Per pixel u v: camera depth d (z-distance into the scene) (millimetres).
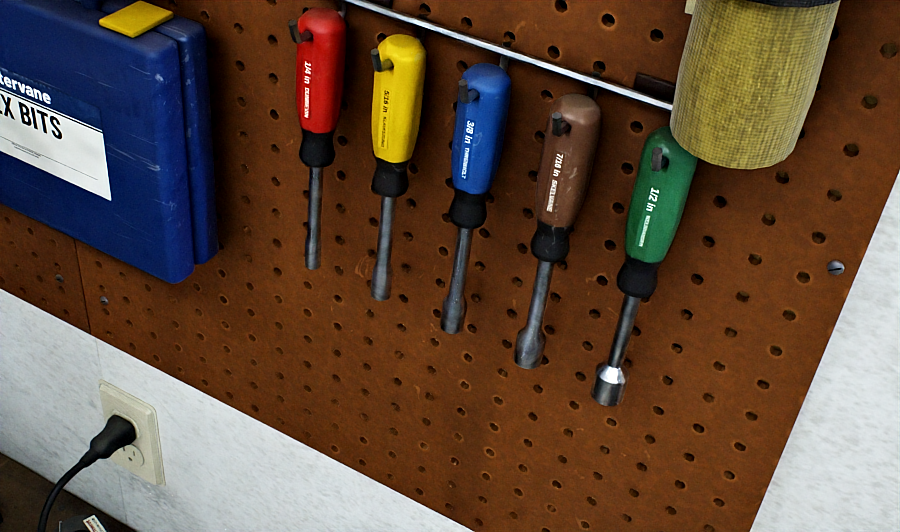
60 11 627
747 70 428
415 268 675
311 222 652
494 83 536
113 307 876
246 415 907
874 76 469
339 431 808
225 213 741
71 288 893
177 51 613
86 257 857
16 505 1128
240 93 671
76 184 694
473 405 716
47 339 1010
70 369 1018
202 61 636
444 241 650
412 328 706
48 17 625
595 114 521
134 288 846
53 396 1064
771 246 539
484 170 563
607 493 695
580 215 588
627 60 525
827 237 521
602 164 564
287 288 750
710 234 553
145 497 1079
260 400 840
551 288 627
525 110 570
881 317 557
